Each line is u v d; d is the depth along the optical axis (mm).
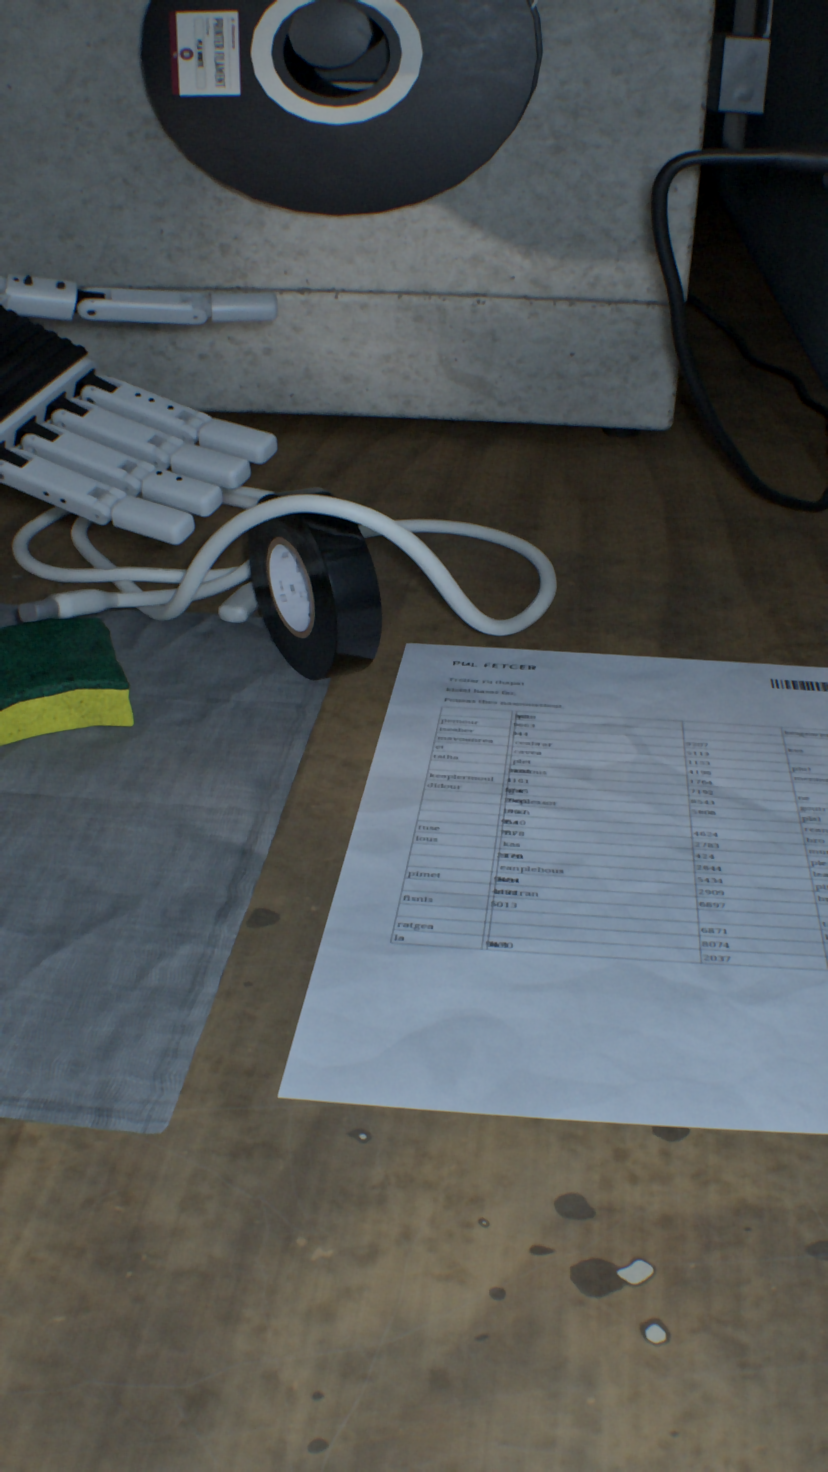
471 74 668
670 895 466
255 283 829
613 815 507
